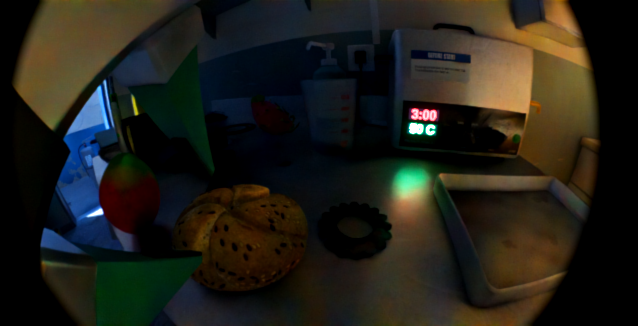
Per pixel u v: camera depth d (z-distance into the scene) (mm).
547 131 258
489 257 72
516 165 176
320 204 180
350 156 291
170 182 225
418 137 250
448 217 119
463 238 87
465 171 199
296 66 591
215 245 80
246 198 119
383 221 141
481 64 172
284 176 242
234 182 230
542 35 182
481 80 179
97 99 1872
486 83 176
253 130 494
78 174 1553
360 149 317
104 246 716
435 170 217
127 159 110
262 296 86
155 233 127
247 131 488
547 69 211
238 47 661
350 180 221
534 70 244
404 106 246
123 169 104
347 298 82
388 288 83
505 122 174
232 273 73
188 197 192
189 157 60
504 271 55
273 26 573
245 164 284
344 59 519
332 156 297
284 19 549
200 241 84
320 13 496
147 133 292
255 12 580
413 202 163
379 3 415
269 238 91
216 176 219
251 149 350
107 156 314
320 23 508
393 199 174
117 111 282
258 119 396
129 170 107
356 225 146
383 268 99
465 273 69
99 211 1059
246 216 99
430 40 198
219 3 537
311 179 231
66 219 665
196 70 51
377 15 422
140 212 109
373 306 74
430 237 115
